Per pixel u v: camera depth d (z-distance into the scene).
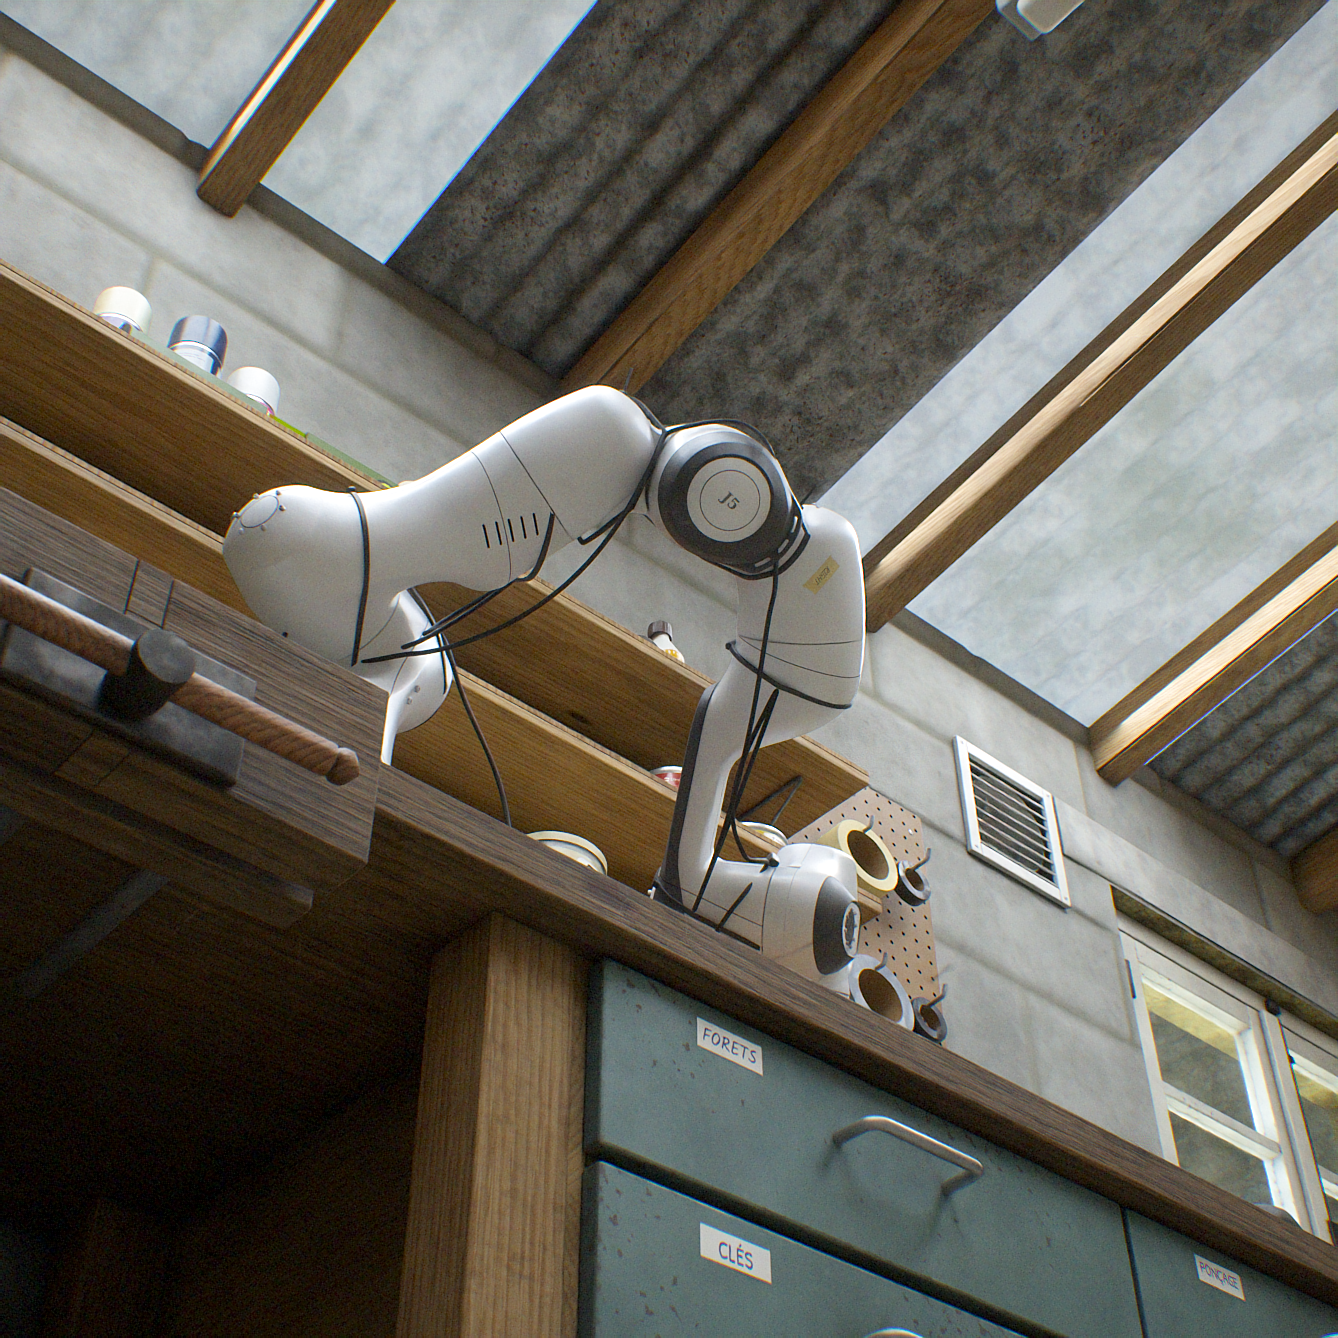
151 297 2.329
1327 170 2.661
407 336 2.650
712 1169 1.239
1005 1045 2.713
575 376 2.818
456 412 2.632
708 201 2.701
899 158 2.705
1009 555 3.173
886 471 3.031
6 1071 1.403
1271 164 2.763
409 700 1.556
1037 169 2.741
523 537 1.563
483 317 2.783
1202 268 2.779
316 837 1.053
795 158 2.572
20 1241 1.577
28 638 0.981
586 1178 1.178
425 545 1.544
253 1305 1.408
